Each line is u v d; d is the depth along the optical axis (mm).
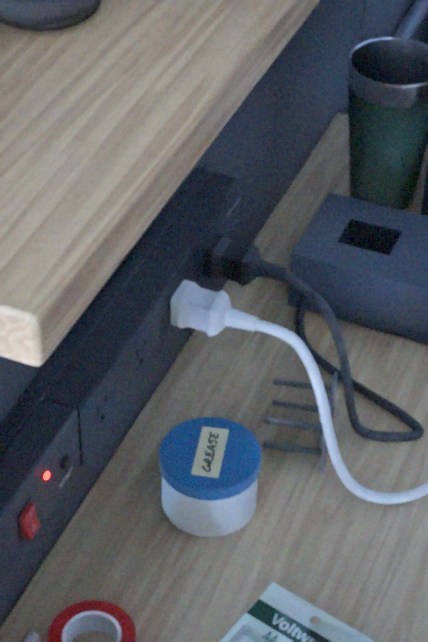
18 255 422
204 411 1146
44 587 1006
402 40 1317
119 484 1083
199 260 1053
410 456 1111
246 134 1217
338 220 1245
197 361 1192
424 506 1071
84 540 1040
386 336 1221
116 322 965
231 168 1202
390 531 1052
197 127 485
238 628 980
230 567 1023
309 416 1144
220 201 1075
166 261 1017
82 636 974
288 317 1238
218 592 1005
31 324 402
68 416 894
